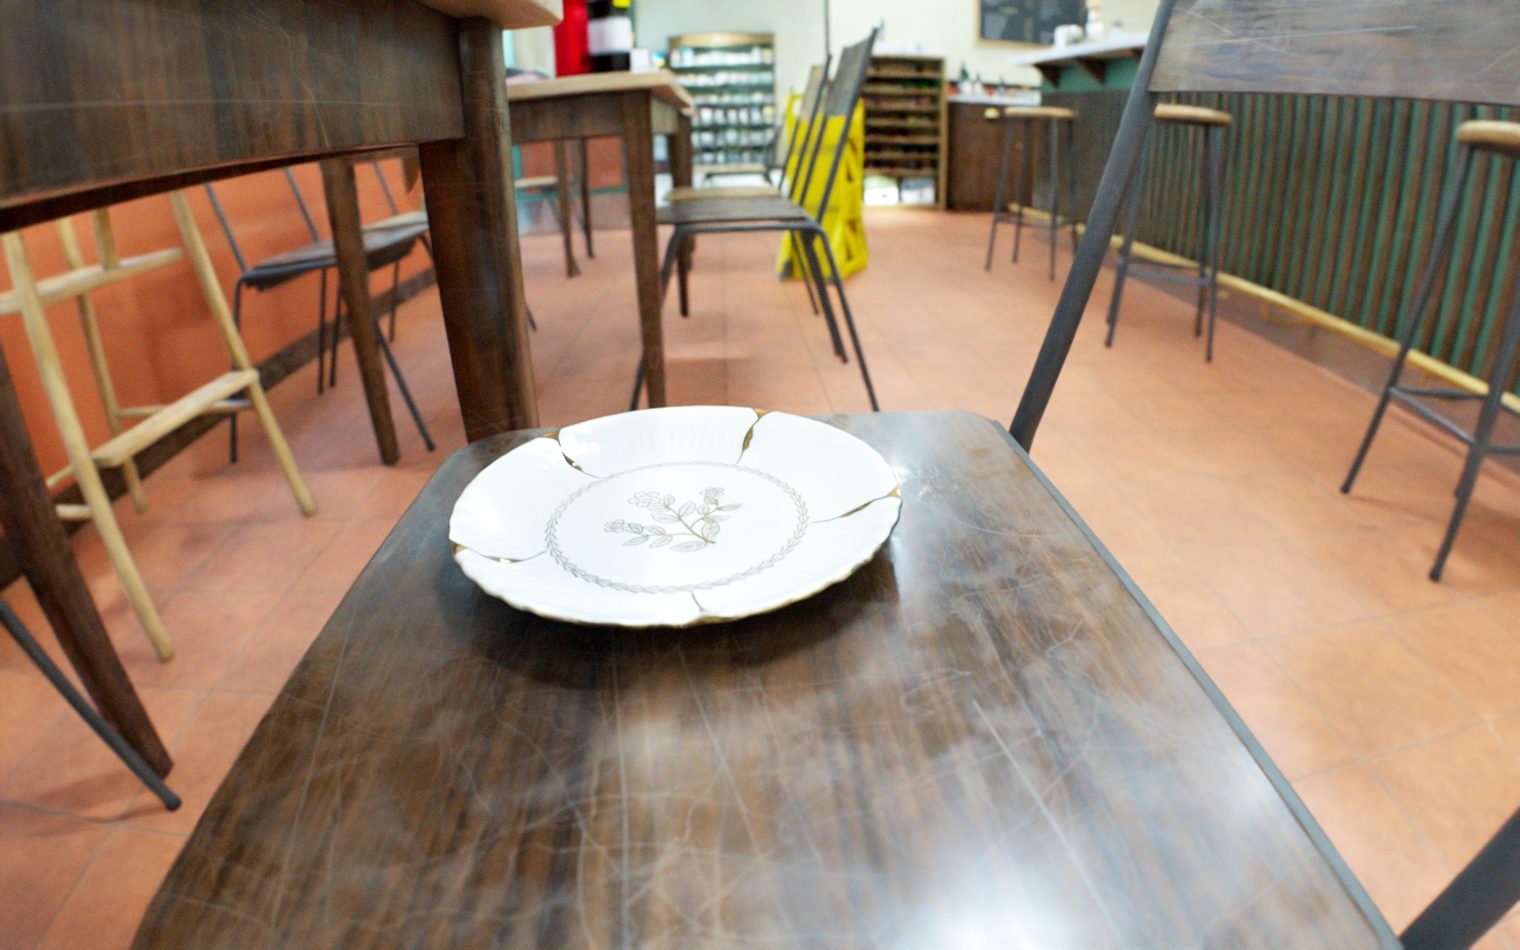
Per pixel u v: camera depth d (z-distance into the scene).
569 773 0.213
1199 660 0.901
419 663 0.258
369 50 0.298
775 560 0.309
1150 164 2.967
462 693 0.244
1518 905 0.484
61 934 0.505
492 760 0.216
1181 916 0.156
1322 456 1.467
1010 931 0.160
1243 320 2.464
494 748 0.221
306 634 0.997
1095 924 0.158
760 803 0.202
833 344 2.147
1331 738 0.741
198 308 1.743
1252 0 0.292
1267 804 0.183
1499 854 0.126
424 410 1.858
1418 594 0.975
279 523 1.311
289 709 0.231
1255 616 0.974
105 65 0.141
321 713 0.231
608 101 1.271
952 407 1.765
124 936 0.522
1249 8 0.294
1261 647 0.910
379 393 1.471
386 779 0.206
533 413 0.567
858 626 0.277
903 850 0.185
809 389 1.898
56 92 0.126
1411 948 0.140
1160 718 0.221
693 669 0.257
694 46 11.035
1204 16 0.327
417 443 1.656
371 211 2.829
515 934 0.162
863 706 0.238
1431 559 1.061
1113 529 1.225
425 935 0.159
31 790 0.661
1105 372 2.003
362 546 1.232
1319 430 1.606
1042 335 2.352
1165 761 0.204
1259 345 2.297
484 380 0.519
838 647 0.266
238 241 1.918
